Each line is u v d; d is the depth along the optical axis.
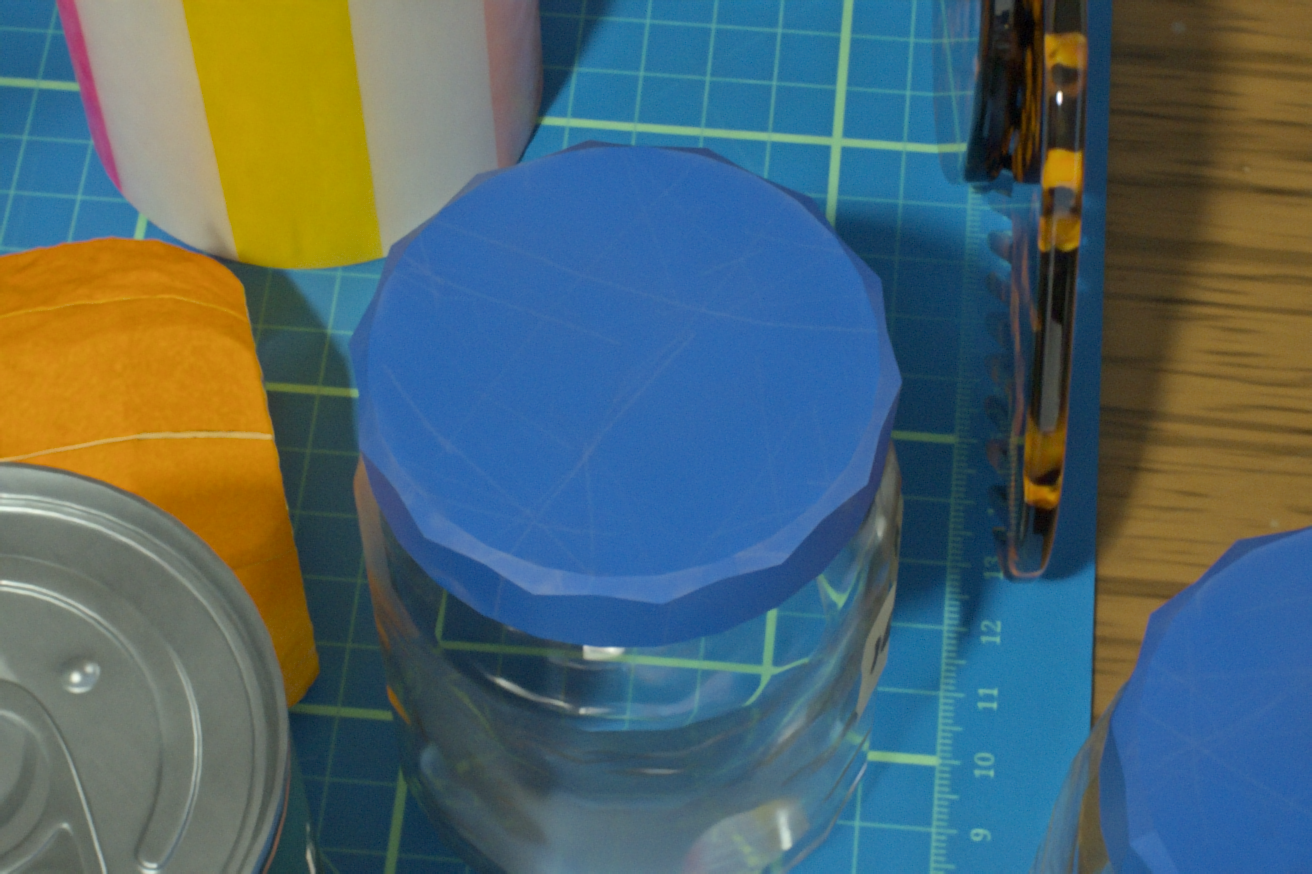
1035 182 0.395
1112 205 0.485
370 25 0.433
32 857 0.324
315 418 0.465
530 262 0.368
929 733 0.439
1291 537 0.349
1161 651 0.342
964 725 0.440
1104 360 0.471
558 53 0.498
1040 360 0.396
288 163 0.455
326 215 0.466
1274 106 0.494
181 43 0.435
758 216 0.370
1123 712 0.339
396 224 0.473
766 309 0.364
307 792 0.435
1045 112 0.385
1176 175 0.488
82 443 0.418
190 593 0.340
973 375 0.468
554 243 0.369
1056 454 0.401
